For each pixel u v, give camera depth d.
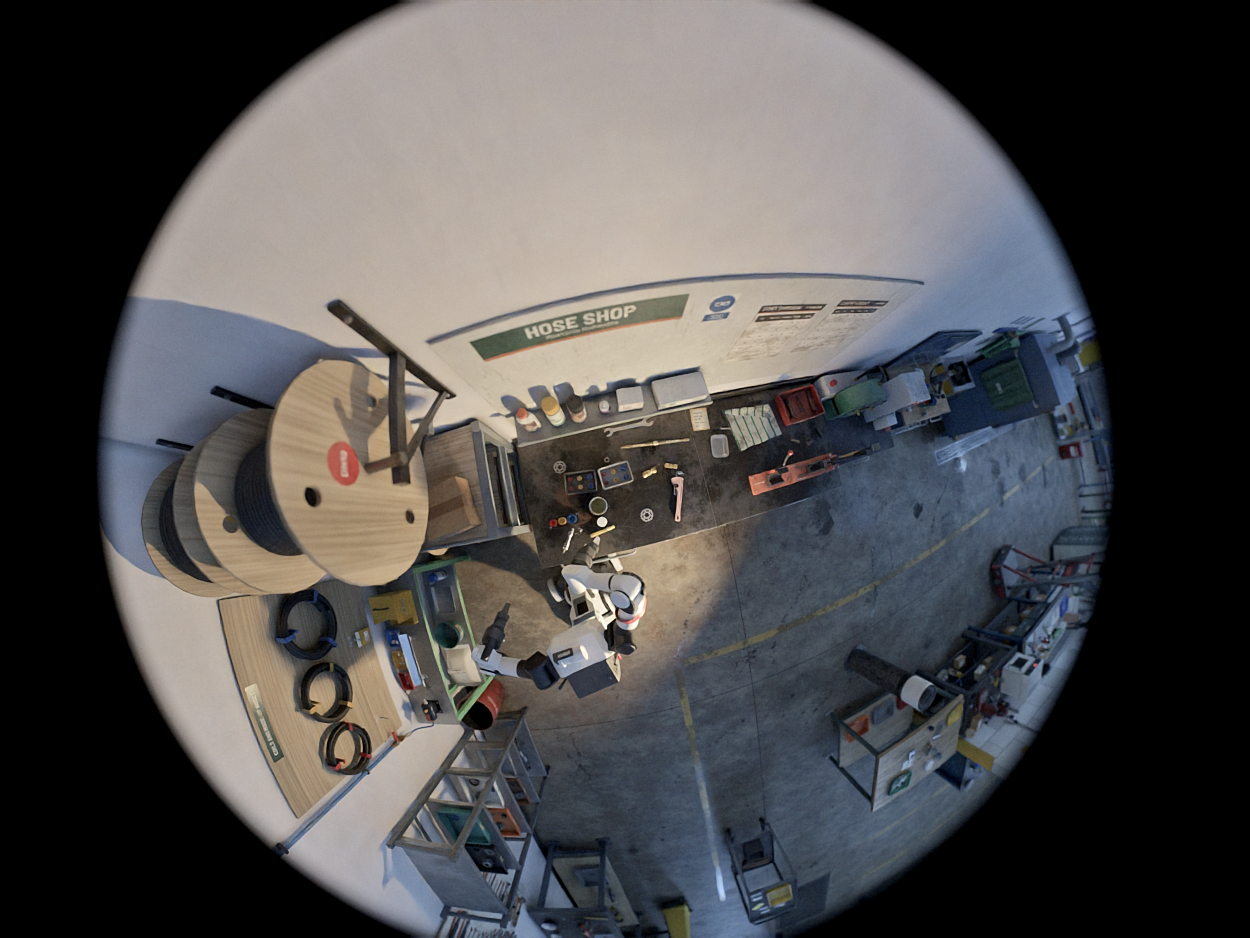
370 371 0.718
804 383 1.747
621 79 0.223
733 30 0.149
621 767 2.156
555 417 1.186
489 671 1.234
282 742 0.613
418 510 0.794
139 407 0.307
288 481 0.377
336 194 0.258
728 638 2.348
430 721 1.499
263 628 0.782
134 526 0.353
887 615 2.285
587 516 1.658
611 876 1.704
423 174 0.295
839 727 1.932
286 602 0.920
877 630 2.267
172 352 0.283
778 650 2.306
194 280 0.216
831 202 0.440
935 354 1.518
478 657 1.074
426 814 1.093
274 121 0.120
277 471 0.355
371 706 1.198
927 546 2.371
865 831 1.716
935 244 0.514
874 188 0.380
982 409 1.897
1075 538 1.766
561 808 2.066
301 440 0.419
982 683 1.355
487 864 0.989
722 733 2.187
